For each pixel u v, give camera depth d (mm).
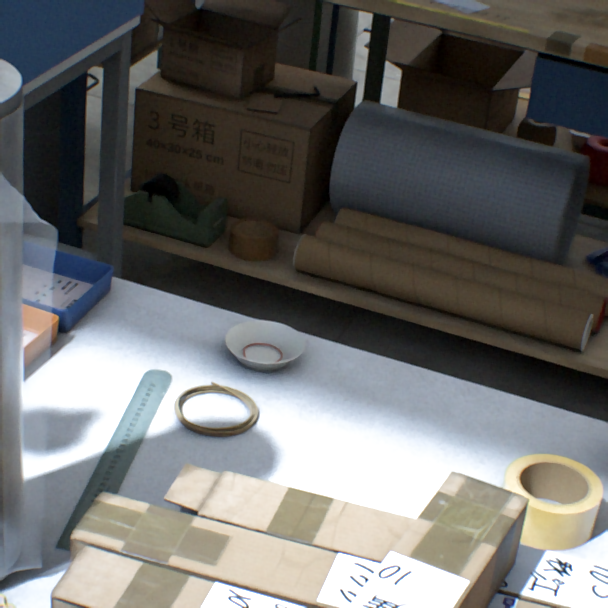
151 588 1346
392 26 3783
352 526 1445
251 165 3314
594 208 3549
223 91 3326
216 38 3207
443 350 3306
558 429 1744
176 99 3305
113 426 1673
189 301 1910
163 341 1827
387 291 3131
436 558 1298
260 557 1395
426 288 3094
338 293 3154
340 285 3182
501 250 3219
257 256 3231
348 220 3291
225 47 3276
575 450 1712
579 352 3042
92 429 1664
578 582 1402
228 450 1655
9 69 1244
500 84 3603
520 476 1591
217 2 3442
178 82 3373
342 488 1616
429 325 3105
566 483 1612
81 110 3204
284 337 1836
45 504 1548
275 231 3254
